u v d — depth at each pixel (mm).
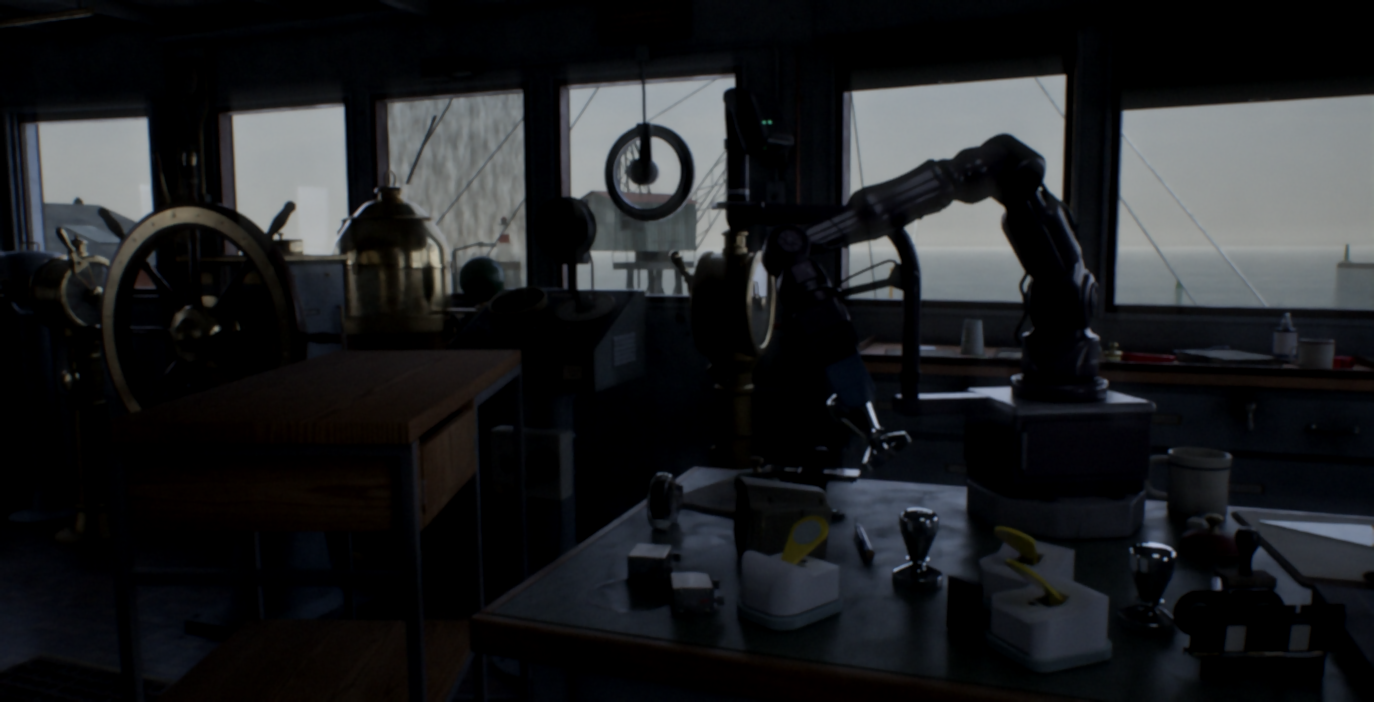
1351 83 2737
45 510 4383
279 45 4361
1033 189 1103
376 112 4212
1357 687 828
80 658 2893
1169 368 2601
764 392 3605
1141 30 2984
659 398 3881
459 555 3796
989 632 925
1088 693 823
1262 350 2932
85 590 3477
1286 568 1131
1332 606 836
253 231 2730
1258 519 1324
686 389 3836
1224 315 2973
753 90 3618
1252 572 1074
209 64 4515
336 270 3170
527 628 983
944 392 2818
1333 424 2479
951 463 2832
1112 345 2943
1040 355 1319
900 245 1317
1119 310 3111
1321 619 838
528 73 3936
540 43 3904
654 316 3852
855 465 2931
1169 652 904
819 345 983
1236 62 2868
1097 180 3110
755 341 2947
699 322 2949
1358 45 2721
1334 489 2493
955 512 1394
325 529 1524
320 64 4292
